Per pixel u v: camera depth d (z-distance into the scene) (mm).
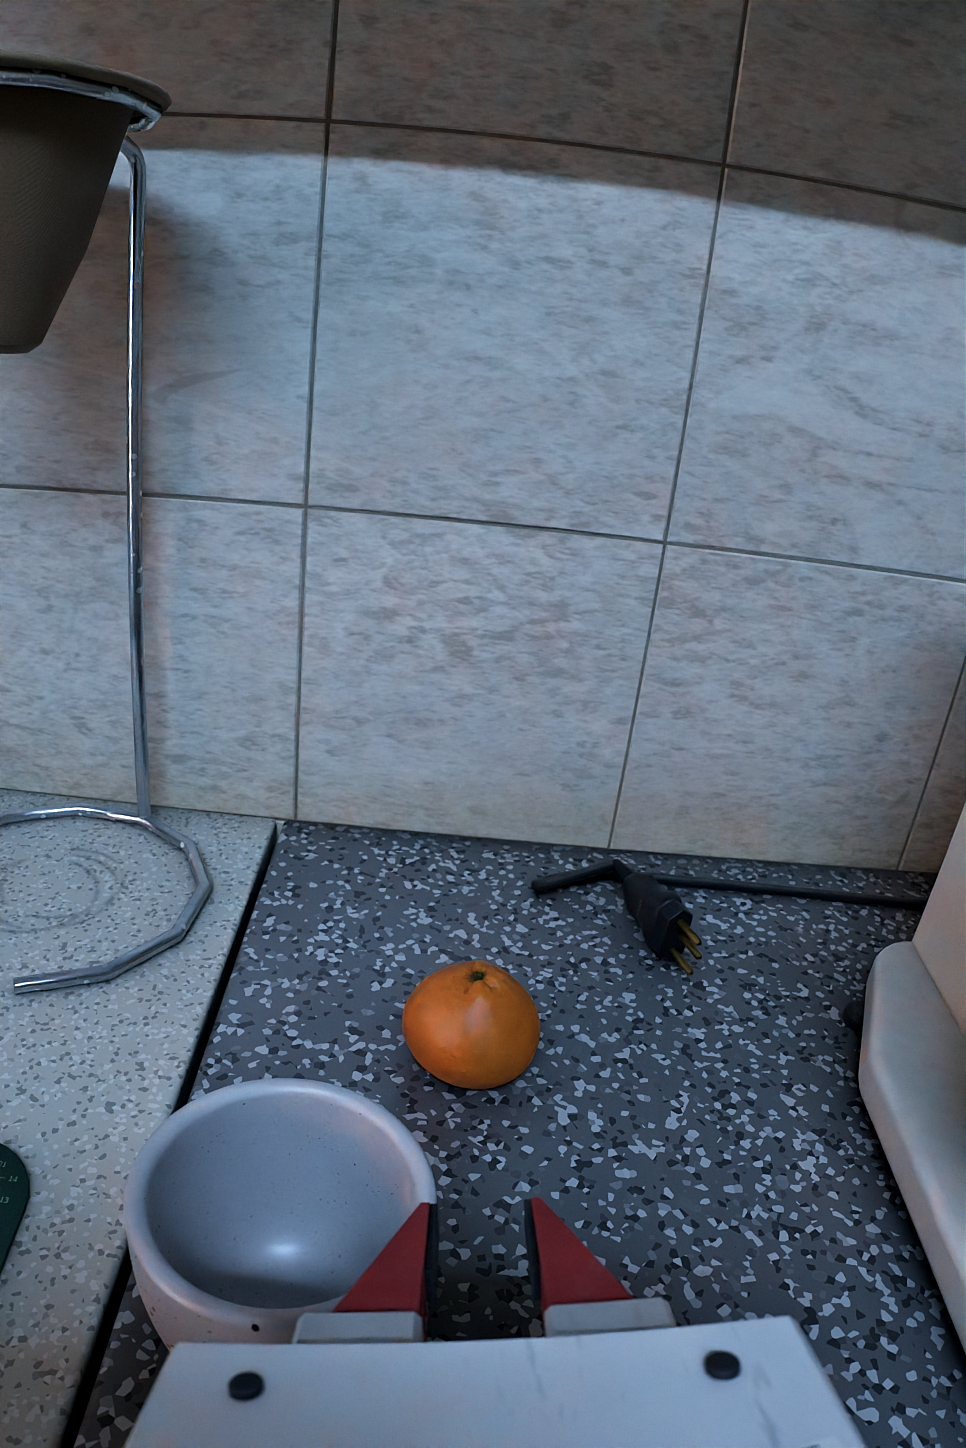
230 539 523
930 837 592
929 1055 394
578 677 552
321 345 479
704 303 467
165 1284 223
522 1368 147
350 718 566
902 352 471
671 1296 313
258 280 466
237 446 501
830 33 409
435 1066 388
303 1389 143
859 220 445
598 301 467
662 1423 130
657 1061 427
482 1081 385
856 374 477
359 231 455
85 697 564
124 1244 313
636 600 532
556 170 441
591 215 449
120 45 418
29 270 353
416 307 470
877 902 560
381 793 586
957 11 401
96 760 582
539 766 576
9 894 493
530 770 578
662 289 463
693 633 539
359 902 523
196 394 490
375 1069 408
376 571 529
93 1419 253
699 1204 352
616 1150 376
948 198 438
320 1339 164
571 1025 446
